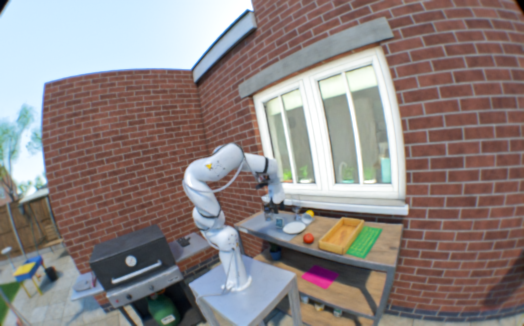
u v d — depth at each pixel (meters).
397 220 0.867
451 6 0.265
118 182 1.536
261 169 0.802
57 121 0.985
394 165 0.890
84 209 1.228
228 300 0.623
